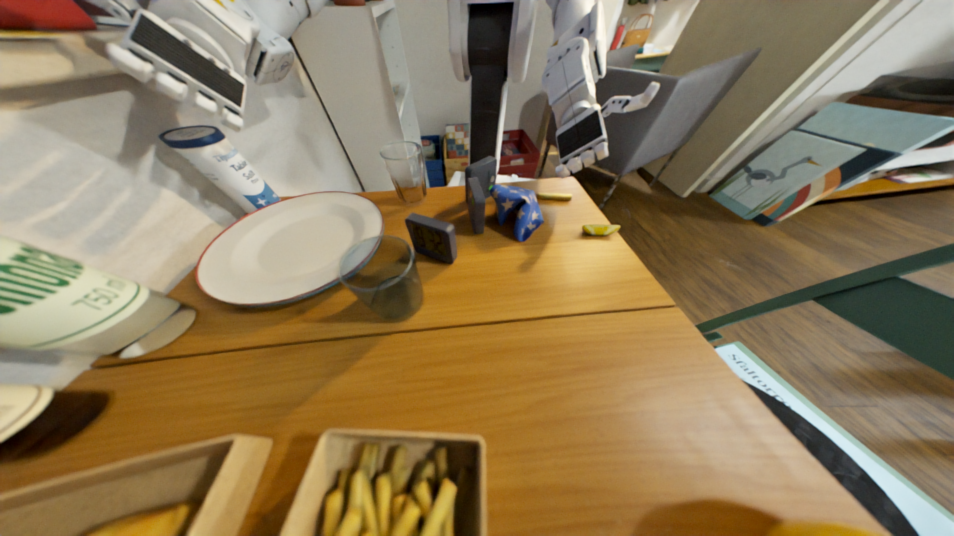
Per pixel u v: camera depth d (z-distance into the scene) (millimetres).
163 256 350
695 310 1089
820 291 392
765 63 1248
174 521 167
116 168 322
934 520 382
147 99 362
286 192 594
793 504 186
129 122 340
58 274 210
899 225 1402
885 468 415
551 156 2163
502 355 255
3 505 185
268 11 399
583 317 283
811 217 1476
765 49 1250
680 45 1628
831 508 186
